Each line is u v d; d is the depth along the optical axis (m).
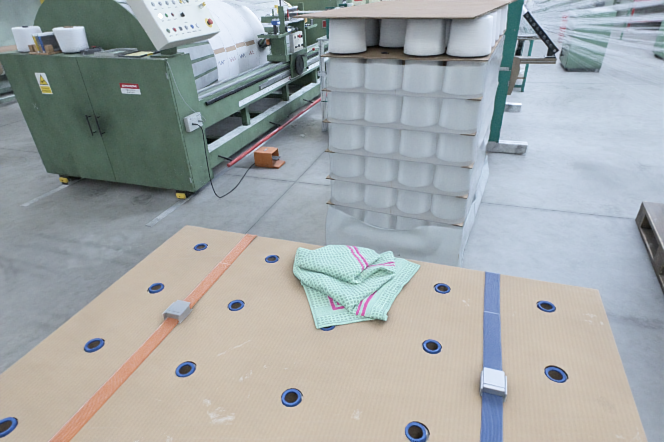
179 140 3.070
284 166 3.923
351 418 0.752
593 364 0.837
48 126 3.419
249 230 2.940
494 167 3.728
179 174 3.227
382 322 0.956
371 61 2.099
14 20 6.989
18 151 4.510
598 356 0.854
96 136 3.308
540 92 5.884
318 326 0.945
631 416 0.742
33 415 0.786
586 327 0.923
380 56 2.049
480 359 0.855
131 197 3.461
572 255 2.554
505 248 2.641
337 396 0.792
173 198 3.419
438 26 1.928
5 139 4.873
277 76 4.373
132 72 2.915
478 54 1.895
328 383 0.817
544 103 5.406
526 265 2.483
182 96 3.000
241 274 1.130
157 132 3.098
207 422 0.756
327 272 1.082
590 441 0.705
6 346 2.076
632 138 4.207
